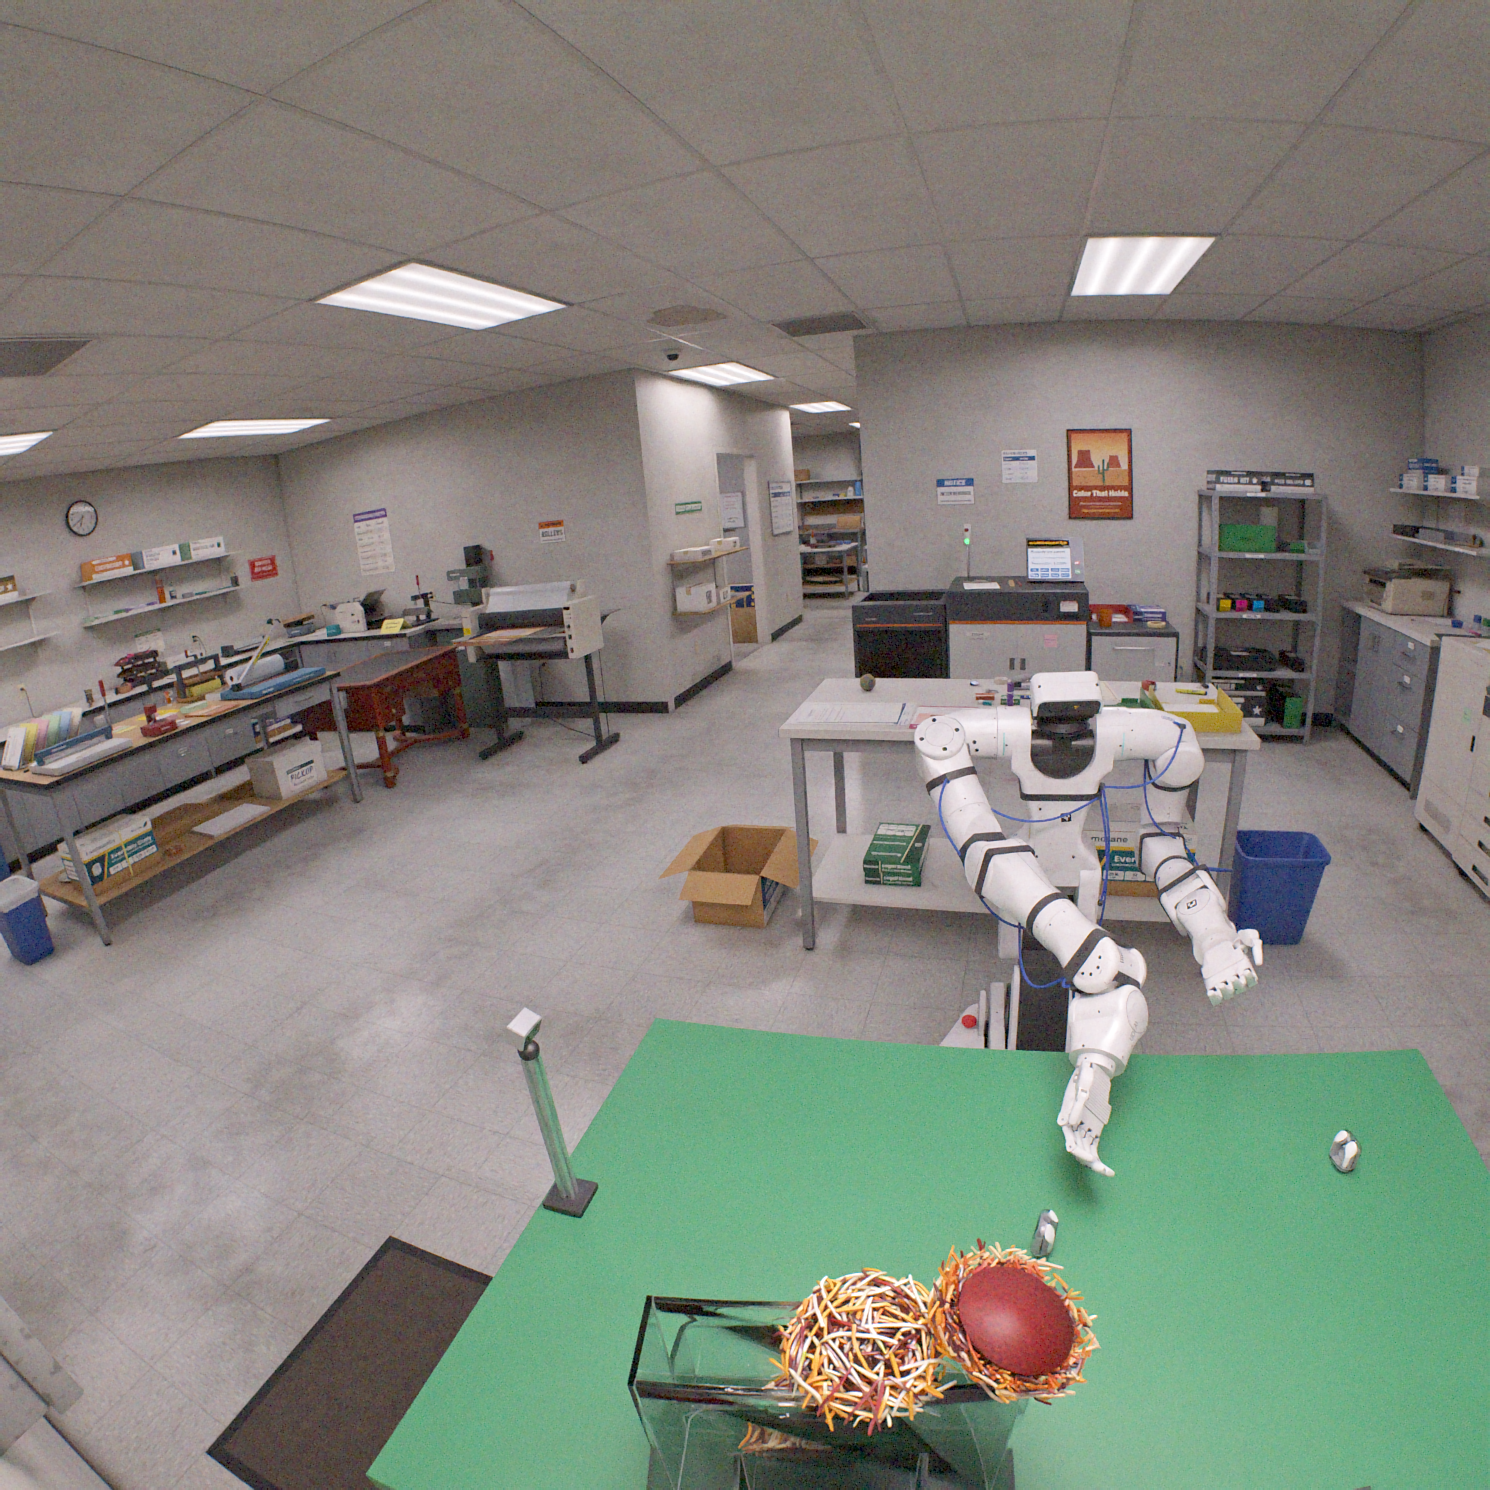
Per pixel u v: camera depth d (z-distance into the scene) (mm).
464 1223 1836
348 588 7257
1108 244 2883
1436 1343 555
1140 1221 848
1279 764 4271
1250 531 4316
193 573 6284
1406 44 1010
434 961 3119
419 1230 1807
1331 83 1275
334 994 2898
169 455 5548
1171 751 1345
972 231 2836
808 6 1251
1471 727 2711
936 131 1888
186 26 904
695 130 1841
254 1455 1132
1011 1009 1615
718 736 5785
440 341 3934
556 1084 2375
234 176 1551
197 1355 1351
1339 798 3720
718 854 3570
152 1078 2351
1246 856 2548
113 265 1812
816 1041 1291
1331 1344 609
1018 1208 908
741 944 3106
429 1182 1974
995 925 3045
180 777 5591
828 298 3977
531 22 1210
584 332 4280
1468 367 3283
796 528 9993
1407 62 1077
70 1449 909
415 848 4261
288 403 4735
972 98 1672
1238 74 1348
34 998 2801
